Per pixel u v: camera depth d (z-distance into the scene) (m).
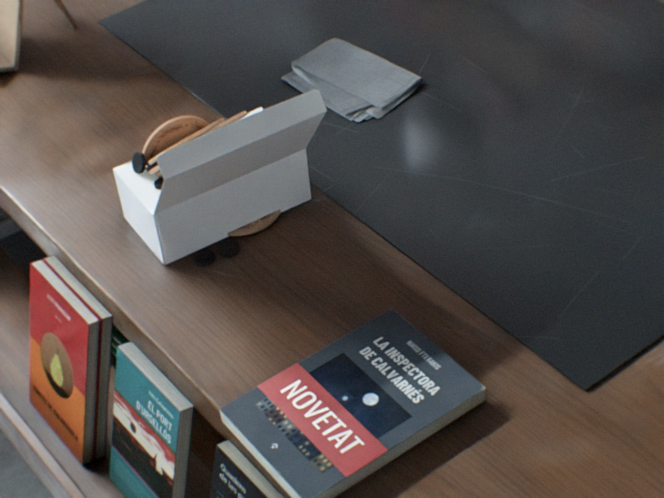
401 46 1.749
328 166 1.558
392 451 1.203
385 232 1.457
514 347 1.311
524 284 1.376
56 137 1.650
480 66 1.698
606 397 1.252
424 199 1.497
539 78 1.668
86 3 1.904
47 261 1.502
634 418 1.229
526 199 1.484
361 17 1.813
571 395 1.257
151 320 1.380
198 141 1.310
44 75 1.763
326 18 1.818
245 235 1.475
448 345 1.320
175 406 1.333
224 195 1.436
